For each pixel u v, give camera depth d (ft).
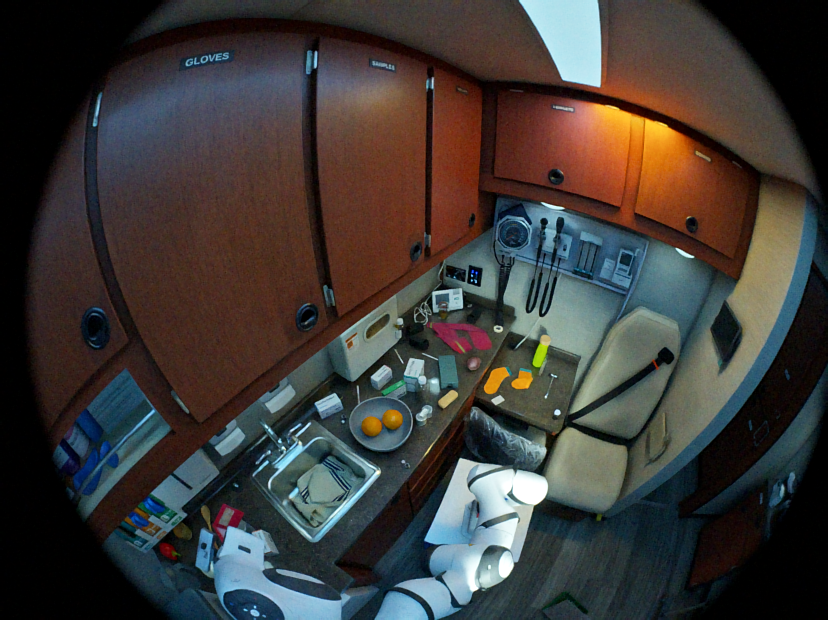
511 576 3.246
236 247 1.185
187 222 0.874
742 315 1.737
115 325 0.591
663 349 3.401
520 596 2.780
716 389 2.011
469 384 4.003
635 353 3.756
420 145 2.227
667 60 0.607
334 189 1.647
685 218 2.192
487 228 4.570
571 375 4.825
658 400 3.609
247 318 1.374
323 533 2.042
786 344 1.644
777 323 0.946
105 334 0.527
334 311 2.089
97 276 0.452
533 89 2.551
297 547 1.823
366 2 0.747
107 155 0.298
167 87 0.409
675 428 2.785
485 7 0.821
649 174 2.263
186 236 0.893
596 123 2.337
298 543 1.870
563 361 5.154
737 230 1.663
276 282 1.501
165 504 1.184
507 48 1.485
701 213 1.997
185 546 1.171
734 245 1.779
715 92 0.516
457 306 5.539
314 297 1.819
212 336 1.175
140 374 0.784
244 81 0.766
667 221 2.384
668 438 2.867
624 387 3.937
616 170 2.513
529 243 4.255
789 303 0.748
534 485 2.116
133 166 0.475
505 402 4.386
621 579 2.370
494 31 1.174
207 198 0.929
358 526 2.193
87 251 0.363
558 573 3.080
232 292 1.240
